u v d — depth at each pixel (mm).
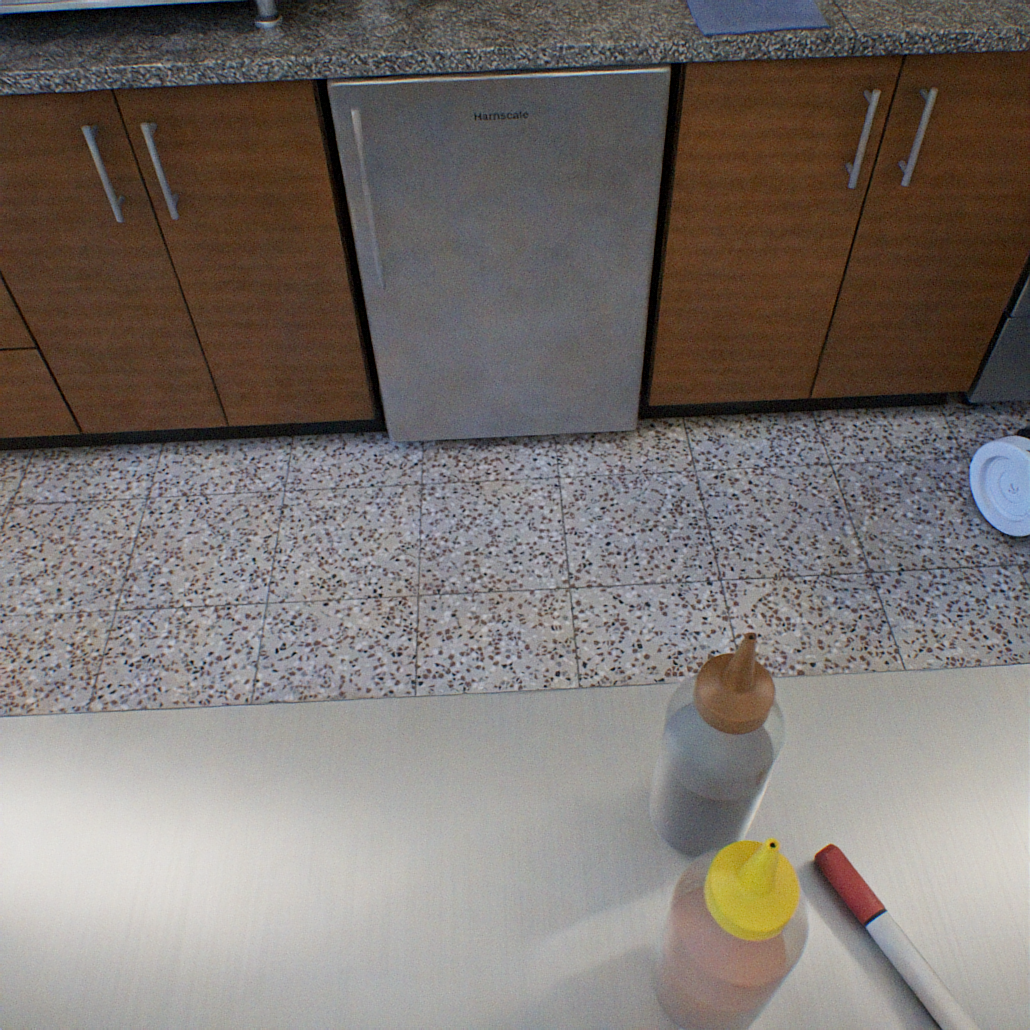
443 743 664
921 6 1478
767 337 1917
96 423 2012
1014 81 1531
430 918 585
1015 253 1787
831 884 587
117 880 605
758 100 1539
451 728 671
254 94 1495
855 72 1510
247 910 591
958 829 613
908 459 2069
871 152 1617
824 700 678
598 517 1981
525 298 1804
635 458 2091
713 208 1688
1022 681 684
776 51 1431
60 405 1969
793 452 2092
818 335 1919
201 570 1914
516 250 1722
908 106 1557
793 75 1510
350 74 1429
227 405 1991
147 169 1582
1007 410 2164
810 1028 539
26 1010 555
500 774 647
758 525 1956
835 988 553
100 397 1958
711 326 1889
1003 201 1700
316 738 668
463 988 558
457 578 1886
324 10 1520
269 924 585
